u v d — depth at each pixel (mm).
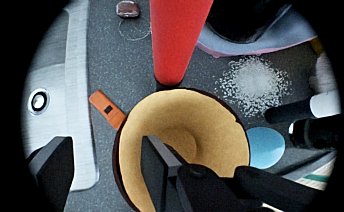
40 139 345
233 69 243
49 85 368
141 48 224
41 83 365
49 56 337
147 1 239
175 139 200
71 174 59
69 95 196
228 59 245
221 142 153
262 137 175
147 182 65
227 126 136
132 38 225
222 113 132
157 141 68
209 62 238
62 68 381
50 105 362
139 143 146
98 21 220
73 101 196
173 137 200
